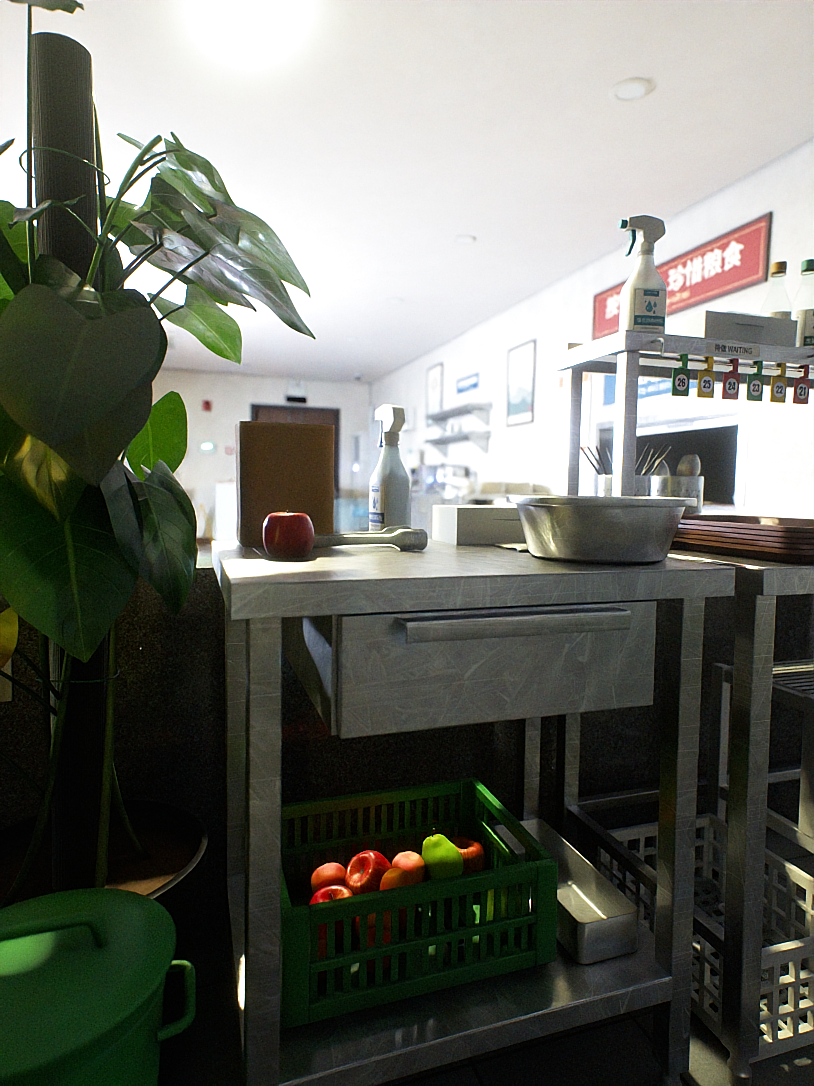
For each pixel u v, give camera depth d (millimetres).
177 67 2737
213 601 1296
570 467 1447
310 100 2939
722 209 3731
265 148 3357
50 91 911
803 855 1696
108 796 989
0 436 825
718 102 2924
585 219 4160
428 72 2730
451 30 2485
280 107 2997
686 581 909
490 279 5356
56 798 984
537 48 2579
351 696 773
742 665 1004
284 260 1174
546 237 4459
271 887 781
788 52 2603
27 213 813
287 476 1133
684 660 956
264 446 1116
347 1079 829
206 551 9029
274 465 1124
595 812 1624
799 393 1334
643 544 931
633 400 1264
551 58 2636
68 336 729
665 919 994
